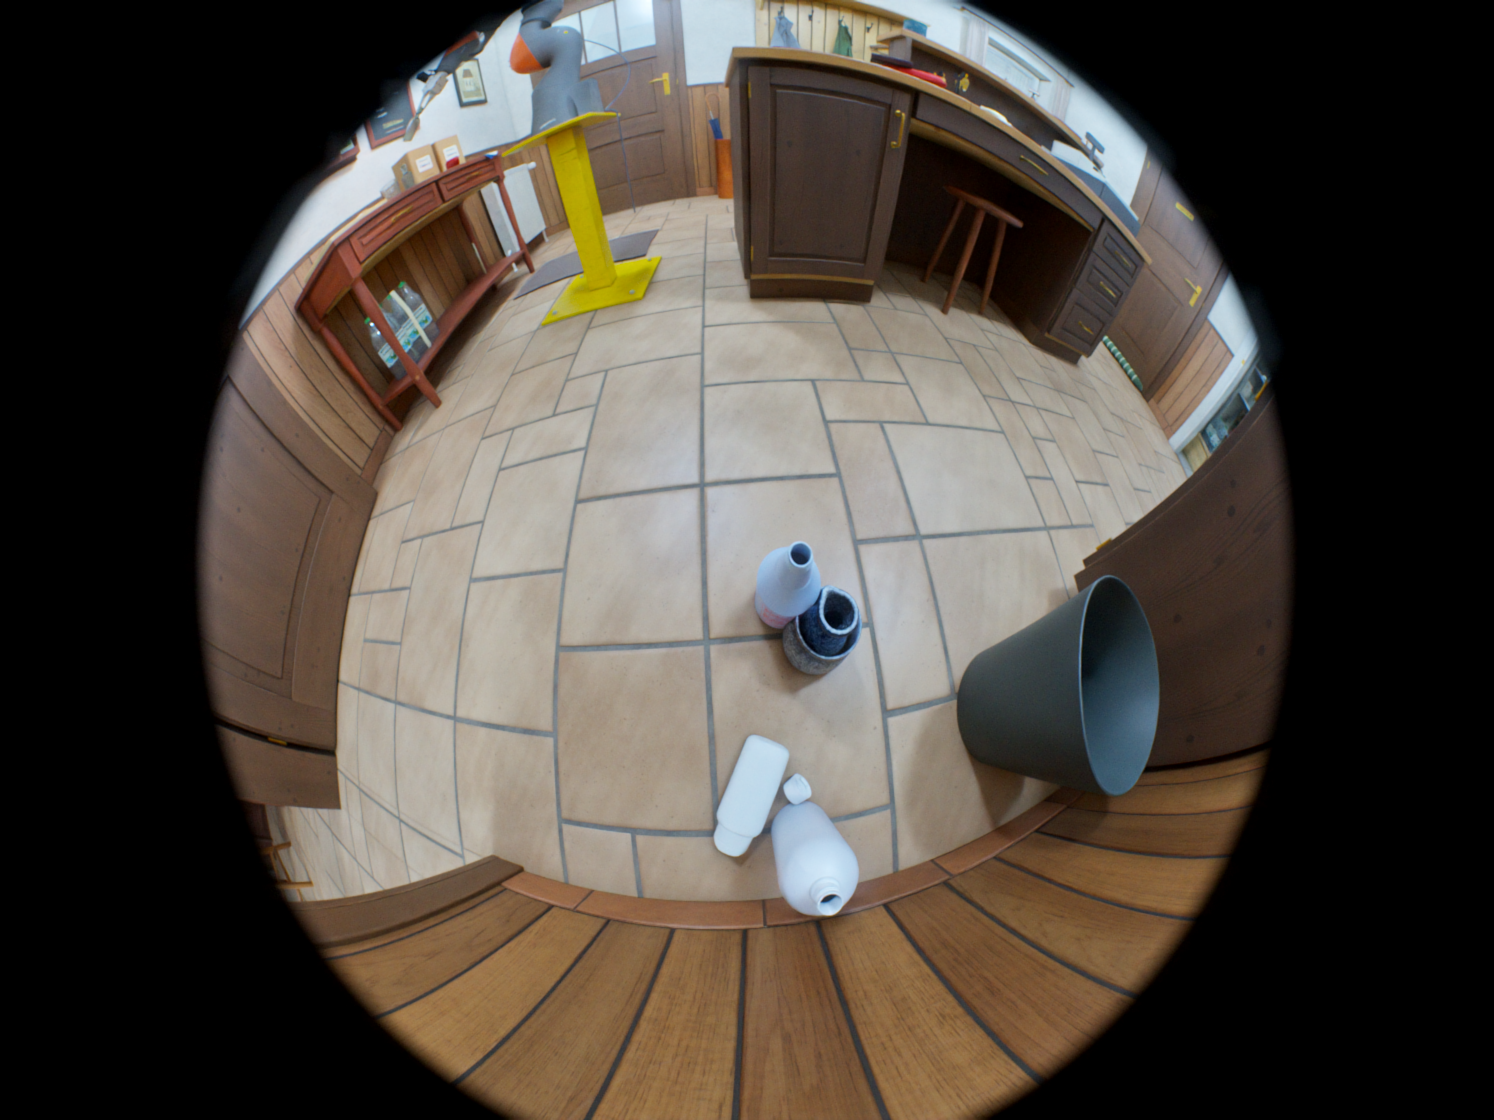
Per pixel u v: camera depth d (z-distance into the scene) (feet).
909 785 1.353
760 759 1.316
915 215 2.855
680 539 1.877
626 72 2.009
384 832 1.004
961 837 1.205
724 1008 0.480
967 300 3.271
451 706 1.489
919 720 1.473
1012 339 2.959
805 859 0.819
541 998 0.353
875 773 1.391
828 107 1.055
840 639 1.275
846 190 1.753
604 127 3.308
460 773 1.333
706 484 2.021
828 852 0.825
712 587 1.769
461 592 1.782
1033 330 2.827
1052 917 0.380
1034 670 0.907
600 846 1.261
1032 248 2.160
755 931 0.910
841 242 2.233
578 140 1.479
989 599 1.692
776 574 1.191
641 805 1.357
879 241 2.167
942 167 2.041
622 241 4.168
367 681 1.479
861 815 1.321
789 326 2.691
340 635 1.563
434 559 1.889
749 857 1.260
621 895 1.146
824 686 1.564
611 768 1.422
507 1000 0.274
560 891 1.054
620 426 2.238
